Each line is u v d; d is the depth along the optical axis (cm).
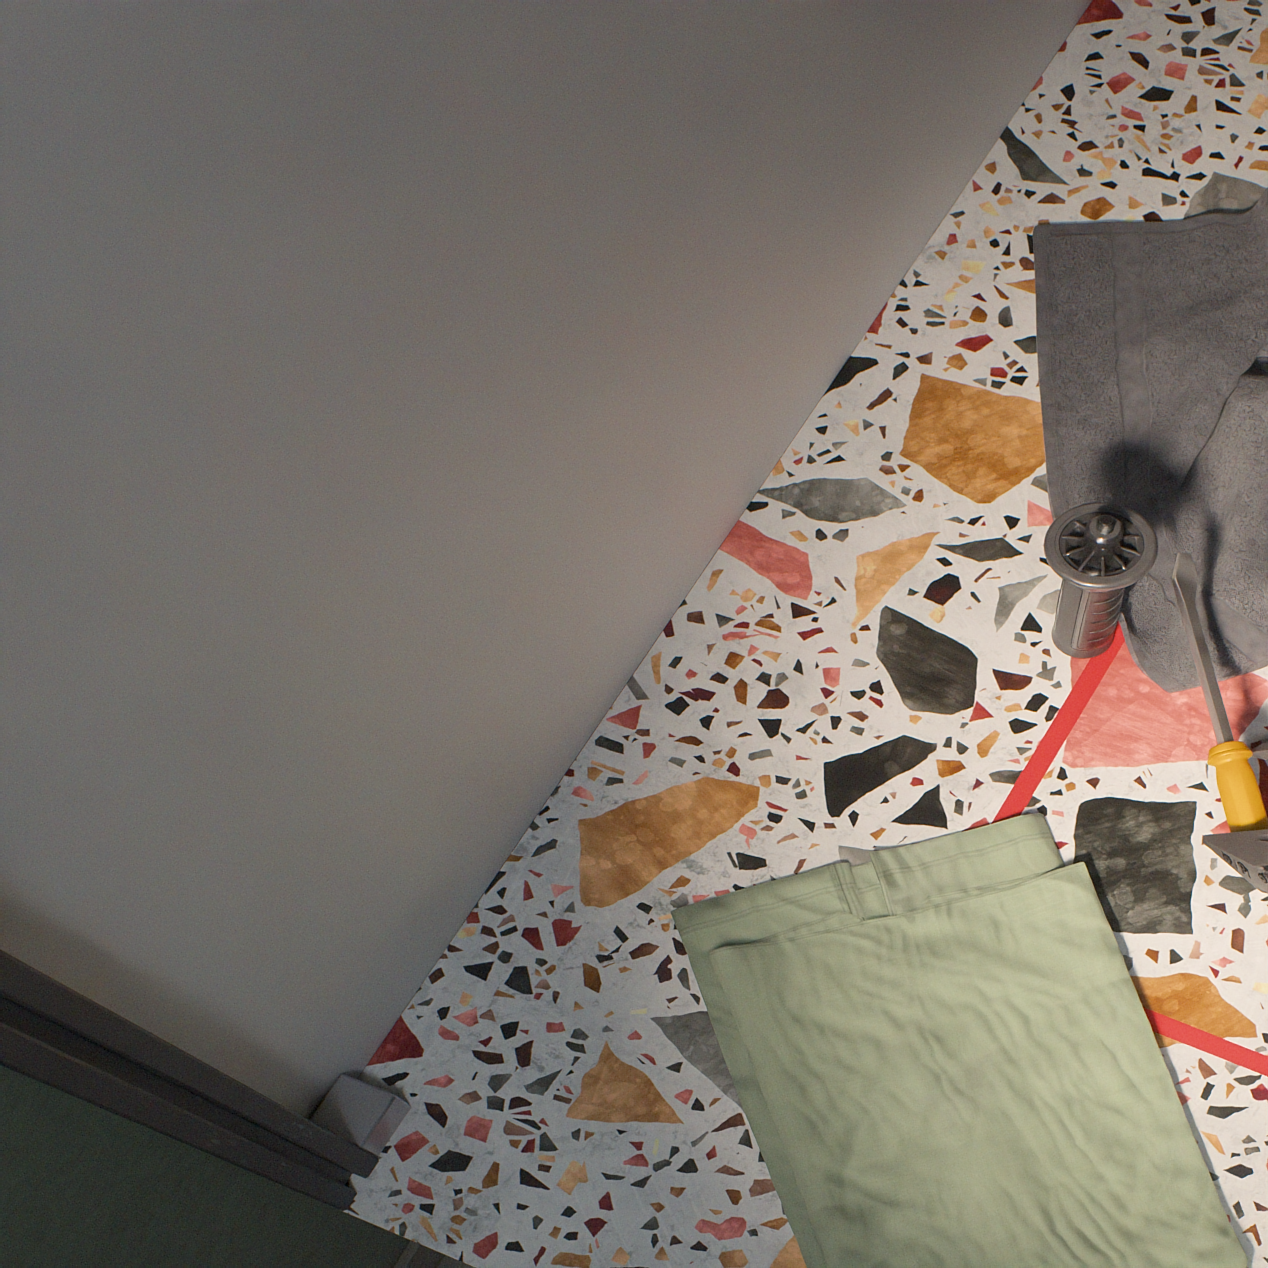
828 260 113.8
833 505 123.4
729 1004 112.9
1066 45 132.9
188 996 88.5
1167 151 130.7
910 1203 110.5
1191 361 122.7
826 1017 113.5
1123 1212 110.3
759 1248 110.7
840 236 113.6
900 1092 112.1
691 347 102.2
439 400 81.2
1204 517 122.6
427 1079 113.3
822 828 117.6
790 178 102.5
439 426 82.3
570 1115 112.7
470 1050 113.8
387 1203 111.3
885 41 104.6
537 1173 111.8
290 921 94.2
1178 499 123.0
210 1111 89.6
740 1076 113.0
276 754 84.3
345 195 67.9
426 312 76.7
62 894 74.6
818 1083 112.1
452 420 83.1
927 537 122.8
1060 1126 111.8
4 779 67.5
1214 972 115.2
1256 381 121.0
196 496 69.1
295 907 93.9
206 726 77.8
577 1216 111.2
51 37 52.3
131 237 59.2
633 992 114.7
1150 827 117.6
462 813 106.8
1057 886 114.8
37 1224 111.3
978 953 114.5
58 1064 72.9
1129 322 126.5
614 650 115.1
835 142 105.5
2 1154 103.8
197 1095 87.4
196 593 72.3
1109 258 127.9
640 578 112.9
